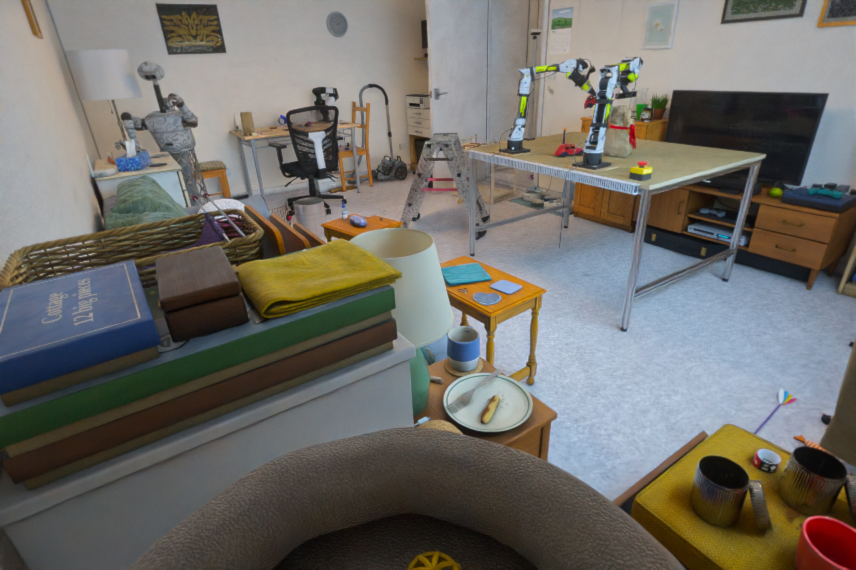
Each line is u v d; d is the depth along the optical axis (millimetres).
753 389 1947
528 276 3043
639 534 247
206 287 460
